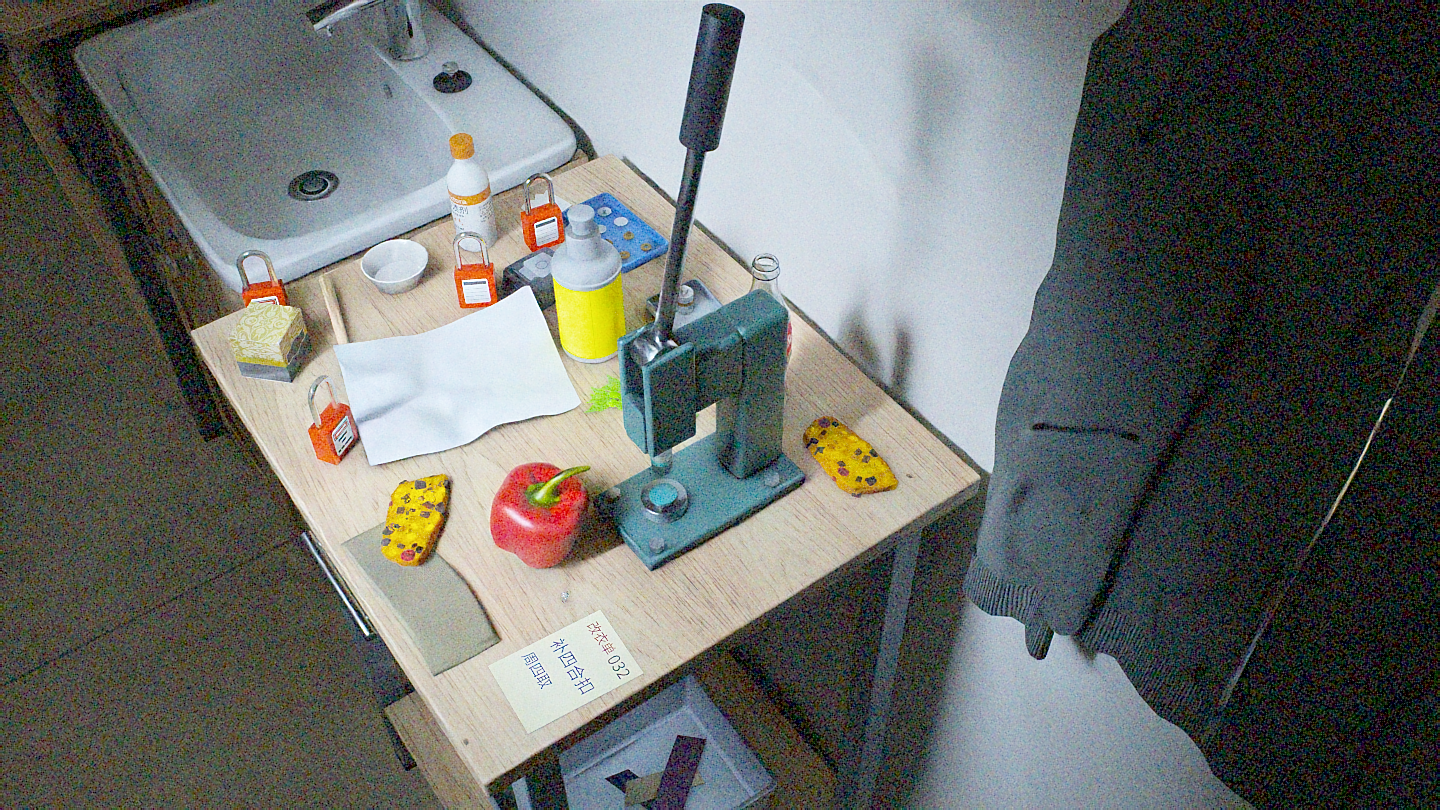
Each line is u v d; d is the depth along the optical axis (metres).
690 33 1.263
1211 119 0.708
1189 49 0.699
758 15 1.153
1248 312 0.780
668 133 1.391
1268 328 0.775
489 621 1.039
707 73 0.824
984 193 1.007
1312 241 0.698
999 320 1.062
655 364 0.953
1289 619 0.833
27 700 1.957
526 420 1.195
